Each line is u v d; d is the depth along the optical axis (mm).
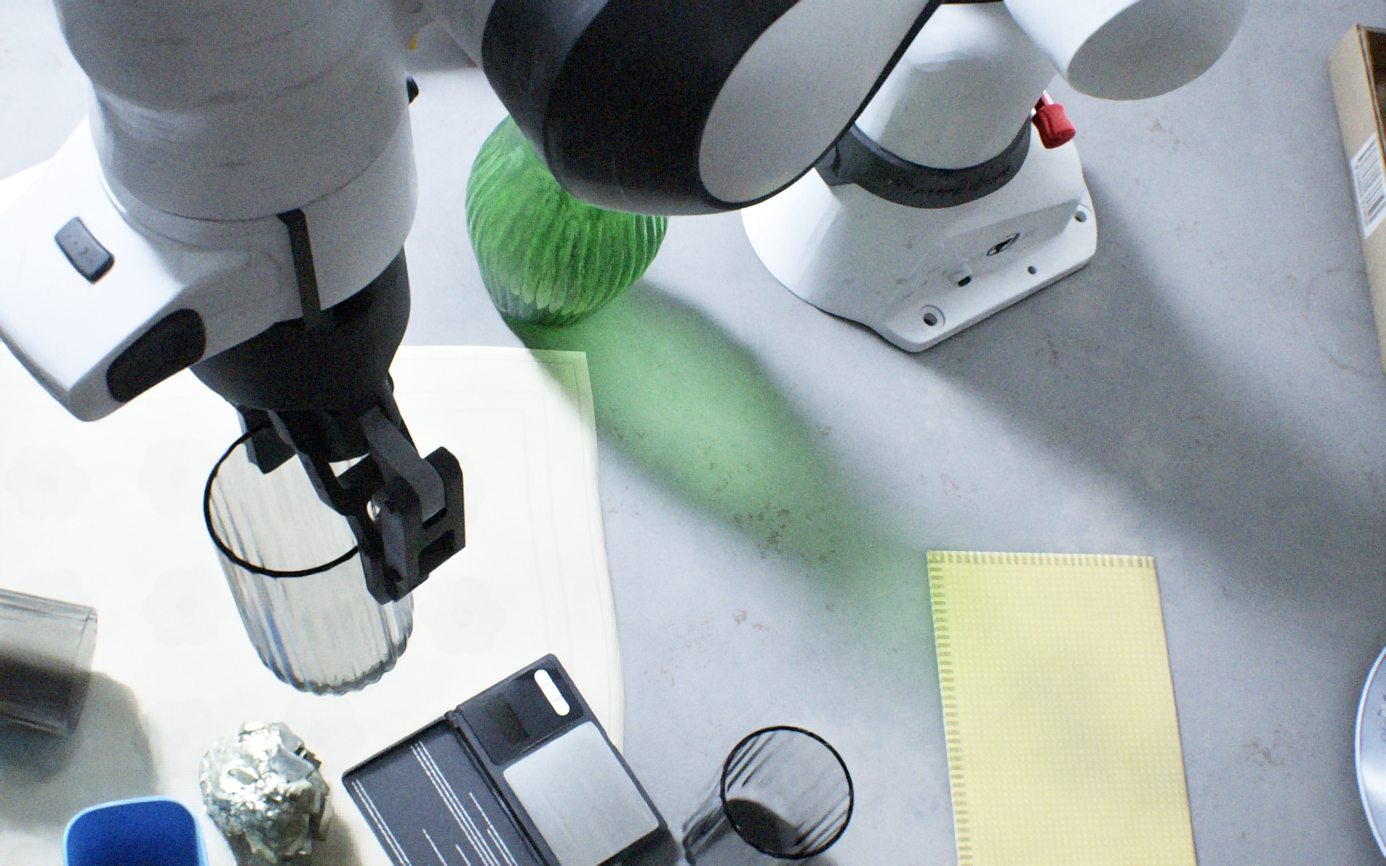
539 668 1082
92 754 1023
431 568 685
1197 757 1153
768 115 488
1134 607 1182
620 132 486
